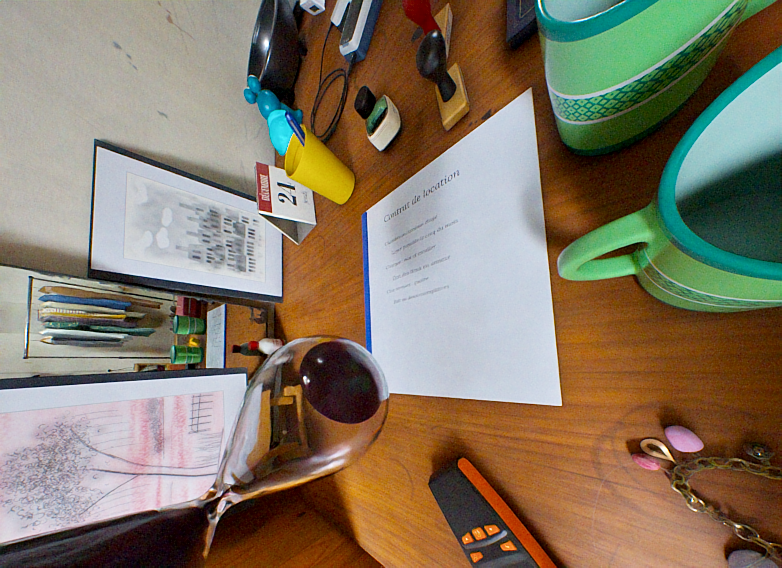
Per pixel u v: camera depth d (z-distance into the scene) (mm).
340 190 389
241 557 393
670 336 154
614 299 173
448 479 239
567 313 192
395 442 321
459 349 255
